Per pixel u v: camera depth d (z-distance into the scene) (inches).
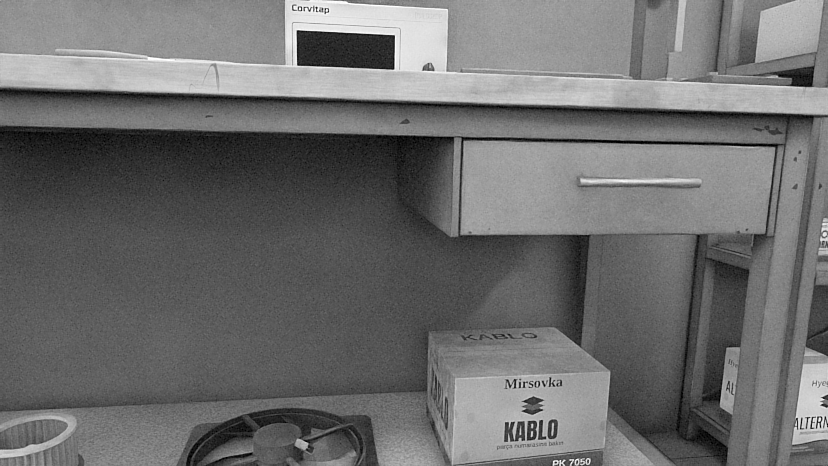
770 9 51.18
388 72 25.79
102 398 52.19
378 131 27.31
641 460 43.78
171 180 50.06
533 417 40.86
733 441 34.86
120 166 49.22
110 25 47.33
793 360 47.10
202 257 51.54
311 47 39.99
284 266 52.84
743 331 34.00
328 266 53.48
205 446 42.78
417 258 54.71
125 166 49.28
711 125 29.97
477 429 40.32
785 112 29.23
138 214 50.09
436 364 45.96
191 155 49.98
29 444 38.92
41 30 46.60
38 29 46.55
